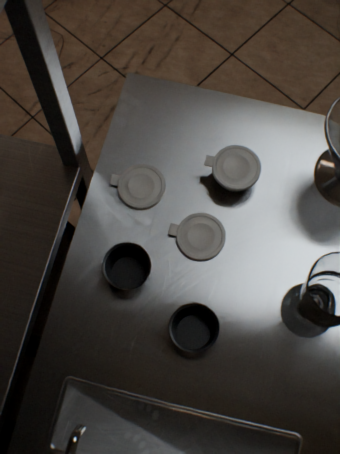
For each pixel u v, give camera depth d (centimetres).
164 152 85.4
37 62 61.4
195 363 75.3
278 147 85.6
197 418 72.6
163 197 83.0
